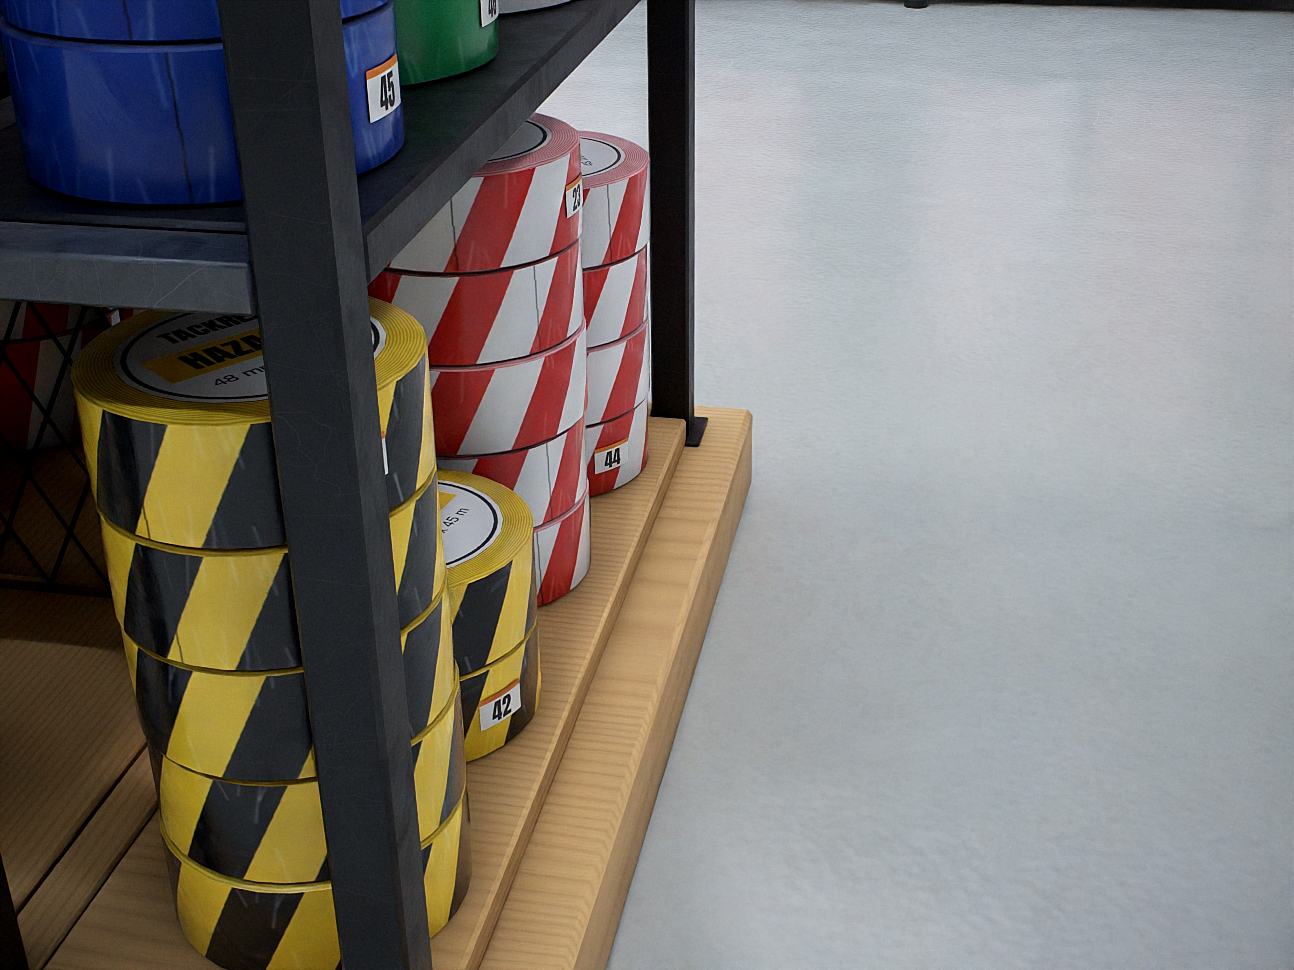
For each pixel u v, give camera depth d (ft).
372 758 1.724
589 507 2.974
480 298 2.573
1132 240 5.283
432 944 2.143
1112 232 5.354
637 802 2.601
